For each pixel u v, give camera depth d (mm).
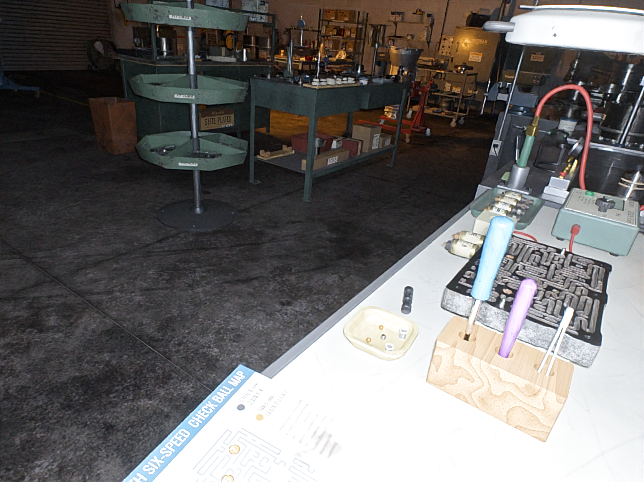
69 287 2153
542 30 473
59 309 1989
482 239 716
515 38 509
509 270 609
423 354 528
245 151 2923
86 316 1960
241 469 365
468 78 8725
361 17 10596
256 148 4949
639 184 1206
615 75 3644
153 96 2446
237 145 3116
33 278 2196
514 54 8816
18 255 2384
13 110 5608
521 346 460
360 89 3628
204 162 2600
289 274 2457
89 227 2769
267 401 433
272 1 11918
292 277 2430
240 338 1917
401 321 558
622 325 626
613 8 449
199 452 375
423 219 3410
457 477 376
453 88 9002
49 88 7368
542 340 498
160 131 4305
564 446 422
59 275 2241
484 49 8387
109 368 1686
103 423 1458
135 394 1582
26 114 5469
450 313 614
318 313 2140
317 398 449
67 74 9139
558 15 460
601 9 455
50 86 7563
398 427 425
